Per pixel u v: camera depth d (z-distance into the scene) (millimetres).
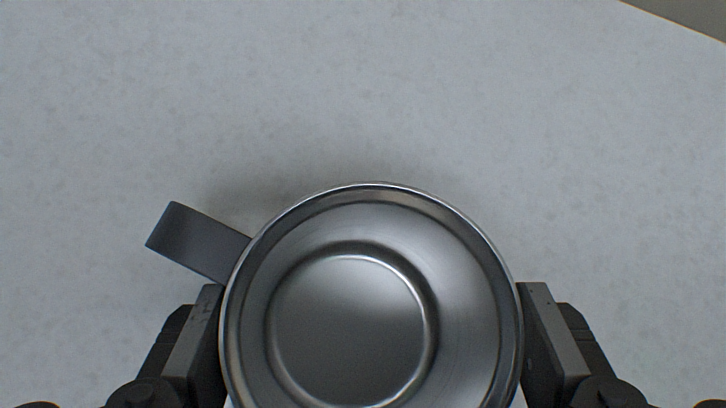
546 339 128
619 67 255
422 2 253
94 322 215
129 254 221
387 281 222
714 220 244
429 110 243
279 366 212
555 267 234
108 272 219
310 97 240
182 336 131
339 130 238
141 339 215
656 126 251
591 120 249
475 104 246
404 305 221
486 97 247
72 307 215
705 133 252
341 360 215
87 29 238
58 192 223
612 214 241
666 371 229
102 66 235
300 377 212
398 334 218
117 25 239
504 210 237
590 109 250
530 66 251
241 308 142
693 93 255
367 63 245
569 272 234
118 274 219
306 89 241
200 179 229
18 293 215
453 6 254
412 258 206
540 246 235
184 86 236
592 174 244
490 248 147
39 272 217
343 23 248
